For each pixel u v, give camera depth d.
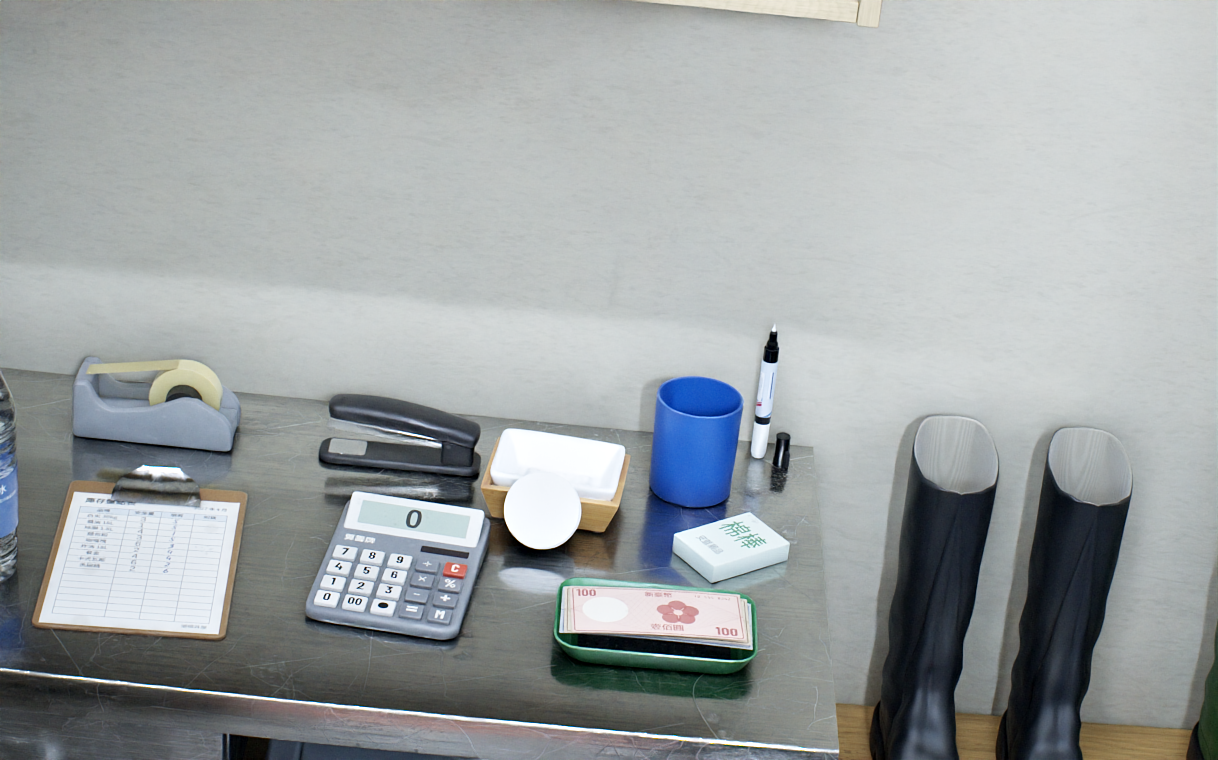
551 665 2.107
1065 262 2.426
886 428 2.493
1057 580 2.403
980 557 2.405
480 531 2.243
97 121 2.371
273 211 2.406
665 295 2.439
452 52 2.346
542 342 2.458
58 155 2.384
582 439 2.361
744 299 2.440
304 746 2.182
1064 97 2.363
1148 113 2.369
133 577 2.150
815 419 2.489
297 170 2.390
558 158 2.386
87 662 2.035
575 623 2.120
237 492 2.297
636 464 2.429
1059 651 2.420
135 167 2.389
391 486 2.343
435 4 2.328
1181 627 2.582
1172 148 2.382
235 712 2.025
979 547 2.394
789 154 2.384
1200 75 2.355
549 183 2.395
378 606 2.130
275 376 2.472
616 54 2.347
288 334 2.454
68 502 2.248
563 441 2.360
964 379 2.473
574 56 2.348
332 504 2.303
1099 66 2.351
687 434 2.334
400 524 2.238
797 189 2.398
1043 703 2.433
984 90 2.360
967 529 2.375
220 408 2.395
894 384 2.475
